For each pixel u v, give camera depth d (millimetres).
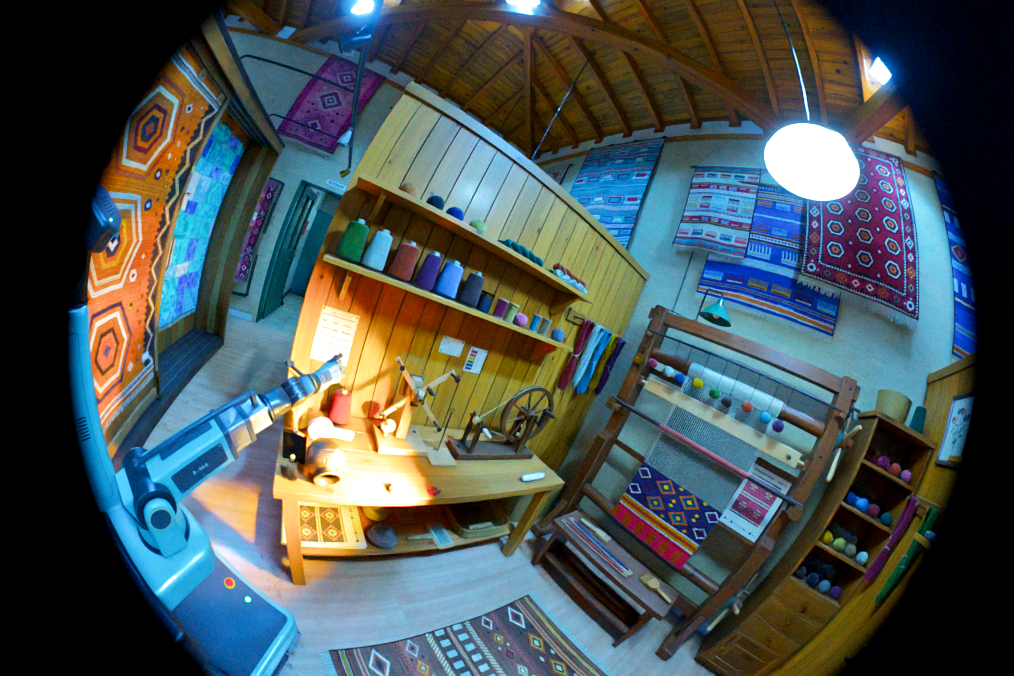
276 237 2640
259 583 552
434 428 1496
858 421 792
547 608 1187
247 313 2664
